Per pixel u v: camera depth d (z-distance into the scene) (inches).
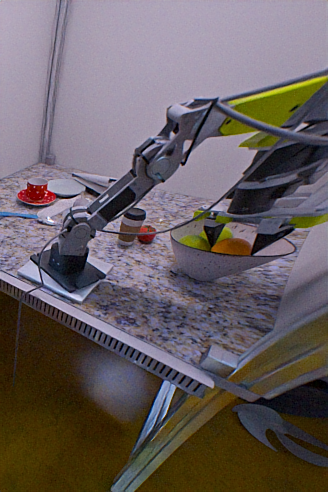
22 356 60.72
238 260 26.61
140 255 34.56
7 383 55.92
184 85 42.80
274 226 24.44
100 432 49.28
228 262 26.97
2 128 47.68
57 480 43.87
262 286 30.37
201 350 24.06
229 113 19.83
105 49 46.08
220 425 51.20
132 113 47.10
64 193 47.59
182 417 26.98
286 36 38.91
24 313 70.35
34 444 47.65
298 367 19.30
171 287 30.14
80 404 52.99
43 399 53.59
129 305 28.01
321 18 38.14
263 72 39.90
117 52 45.40
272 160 23.38
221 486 45.23
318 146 23.05
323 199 41.01
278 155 23.21
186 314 27.19
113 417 51.28
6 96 45.43
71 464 45.52
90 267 31.20
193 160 45.34
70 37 48.18
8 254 34.46
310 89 20.89
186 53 41.92
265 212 24.85
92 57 47.33
